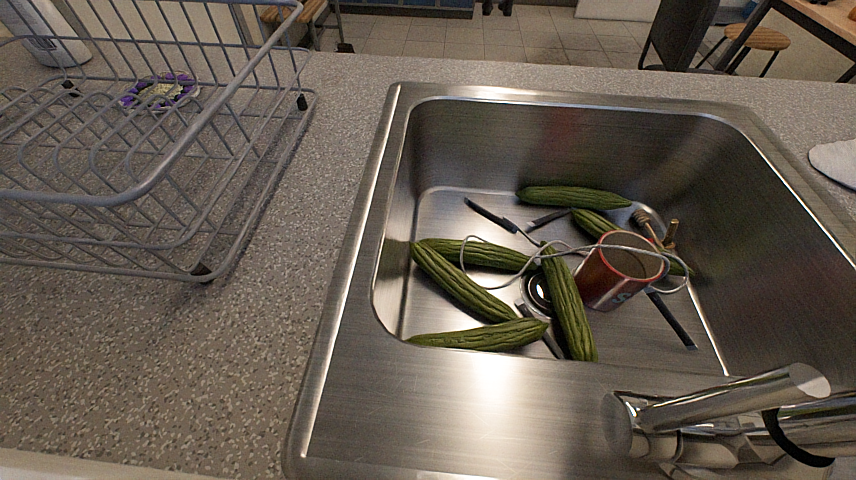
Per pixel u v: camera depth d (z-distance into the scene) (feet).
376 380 0.771
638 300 1.524
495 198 1.915
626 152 1.665
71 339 0.829
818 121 1.462
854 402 0.395
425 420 0.722
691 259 1.590
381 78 1.647
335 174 1.213
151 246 0.708
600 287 1.360
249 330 0.849
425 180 1.885
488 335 1.276
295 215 1.090
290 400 0.750
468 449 0.689
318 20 9.099
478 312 1.422
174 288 0.921
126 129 1.371
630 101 1.527
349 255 0.979
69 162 1.136
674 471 0.648
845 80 5.215
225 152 1.284
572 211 1.788
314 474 0.656
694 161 1.604
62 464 0.167
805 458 0.517
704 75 1.706
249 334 0.843
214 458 0.681
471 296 1.422
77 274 0.945
